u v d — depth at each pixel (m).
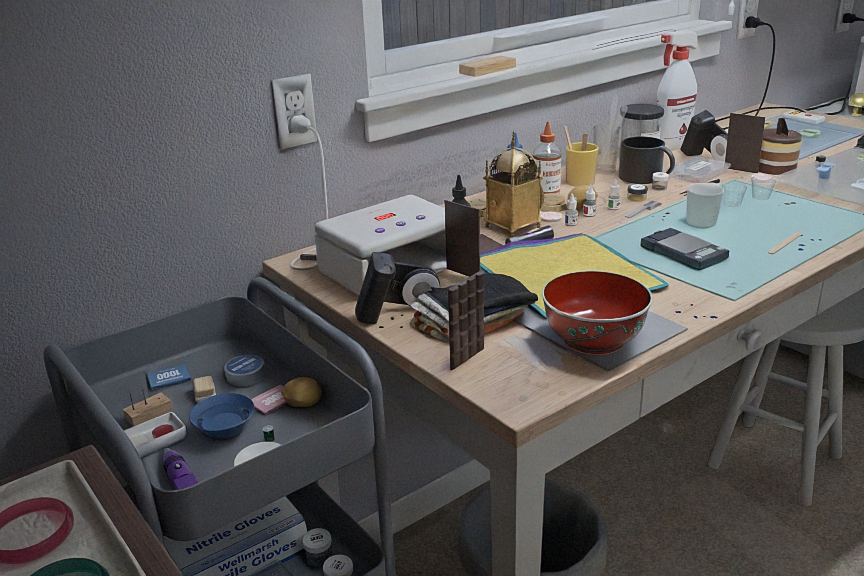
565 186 1.714
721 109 2.146
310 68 1.382
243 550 1.266
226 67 1.292
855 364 2.316
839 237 1.433
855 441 2.146
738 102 2.183
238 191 1.377
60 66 1.146
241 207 1.390
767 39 2.166
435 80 1.563
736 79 2.142
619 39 1.852
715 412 2.278
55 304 1.253
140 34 1.197
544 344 1.153
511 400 1.037
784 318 1.391
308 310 1.227
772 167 1.724
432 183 1.630
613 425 1.176
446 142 1.616
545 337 1.167
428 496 1.935
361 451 1.109
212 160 1.330
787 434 2.181
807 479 1.915
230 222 1.387
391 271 1.190
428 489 1.926
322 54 1.387
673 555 1.818
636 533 1.880
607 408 1.151
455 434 1.165
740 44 2.101
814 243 1.415
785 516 1.913
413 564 1.820
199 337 1.382
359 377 1.685
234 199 1.377
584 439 1.142
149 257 1.320
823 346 1.822
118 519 0.782
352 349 1.132
